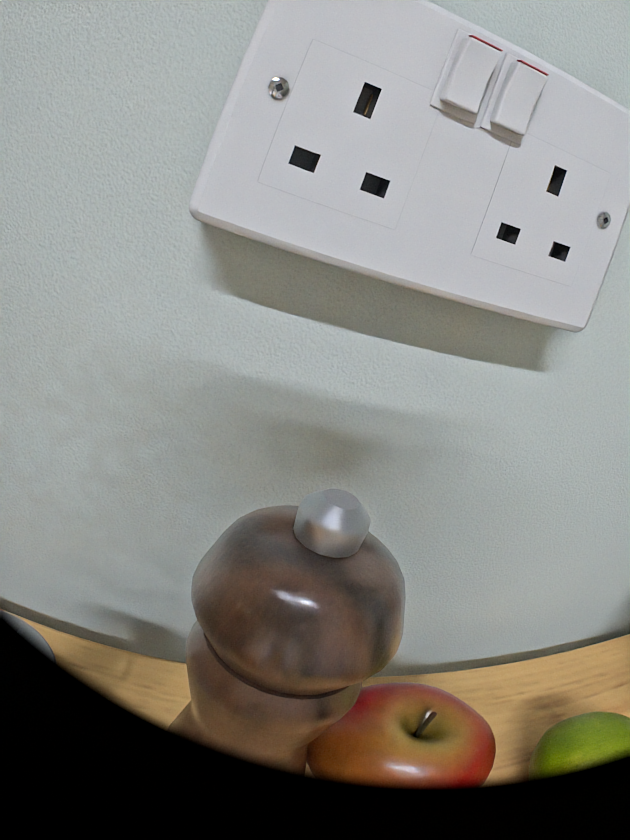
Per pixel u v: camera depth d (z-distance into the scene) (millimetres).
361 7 158
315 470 200
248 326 186
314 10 153
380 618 86
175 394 177
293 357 193
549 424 240
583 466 253
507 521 239
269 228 154
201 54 173
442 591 230
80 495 162
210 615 81
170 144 172
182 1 168
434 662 236
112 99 163
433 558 225
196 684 81
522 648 261
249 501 190
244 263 184
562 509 252
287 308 191
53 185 157
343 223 162
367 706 125
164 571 176
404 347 209
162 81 169
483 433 227
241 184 150
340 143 159
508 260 183
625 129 197
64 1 152
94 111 160
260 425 190
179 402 178
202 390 181
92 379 165
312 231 158
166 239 174
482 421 226
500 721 168
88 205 162
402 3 162
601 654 239
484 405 225
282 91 150
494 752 113
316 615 80
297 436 196
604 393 251
